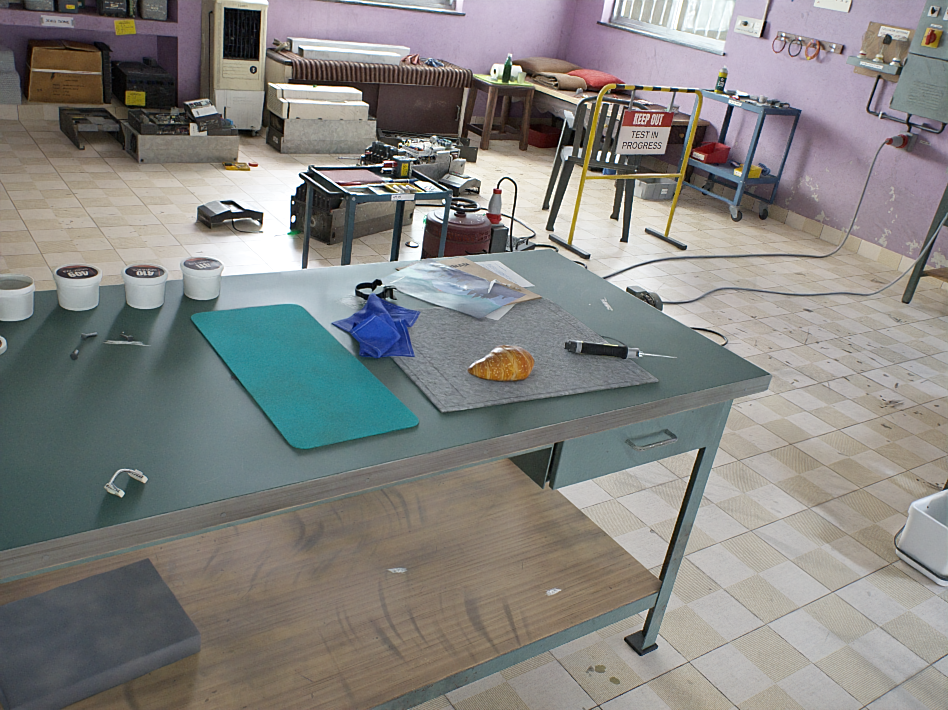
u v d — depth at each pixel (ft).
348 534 6.856
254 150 19.348
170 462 4.014
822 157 19.655
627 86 15.364
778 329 14.244
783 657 7.286
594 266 15.706
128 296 5.386
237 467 4.059
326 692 5.438
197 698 5.251
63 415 4.225
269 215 15.507
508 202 18.679
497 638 6.083
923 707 7.010
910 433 11.502
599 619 6.471
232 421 4.407
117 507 3.672
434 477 7.750
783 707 6.780
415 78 21.728
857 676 7.216
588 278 7.173
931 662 7.510
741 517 9.090
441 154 18.328
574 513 7.580
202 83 19.940
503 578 6.665
